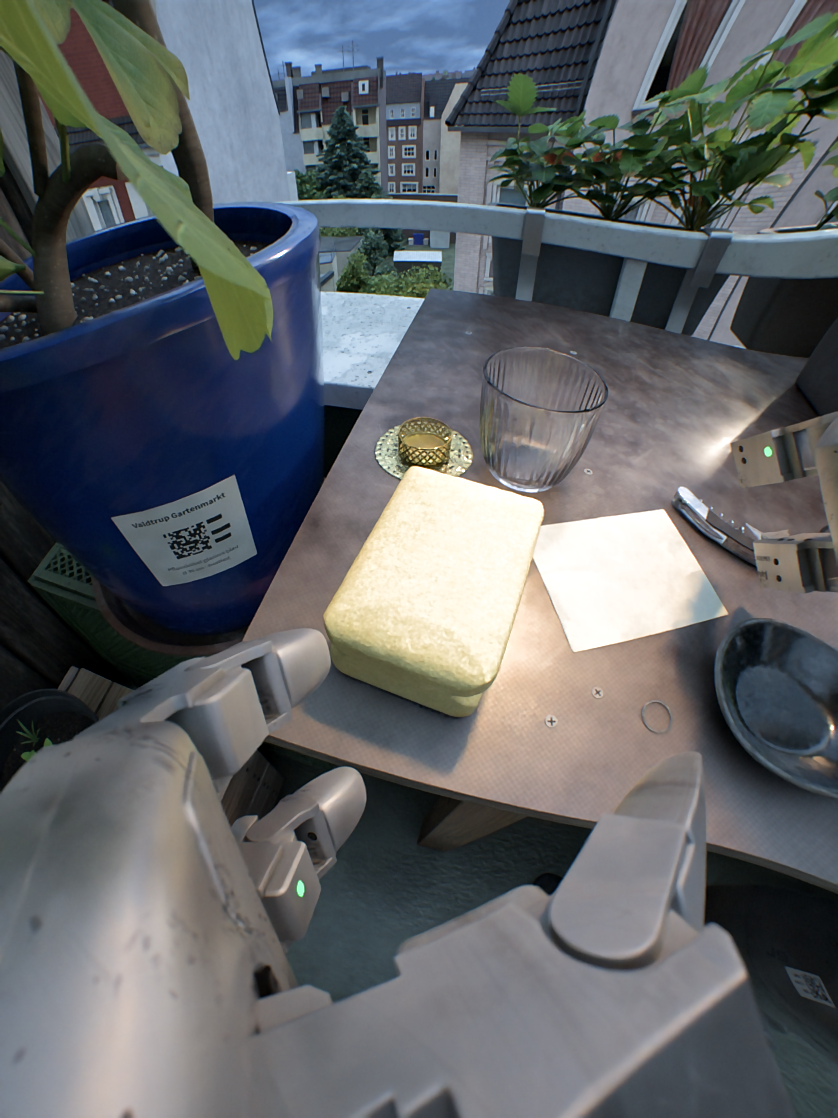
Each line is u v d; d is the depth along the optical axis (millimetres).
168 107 203
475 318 518
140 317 219
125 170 52
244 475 351
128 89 189
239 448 329
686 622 257
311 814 140
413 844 848
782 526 297
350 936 744
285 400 339
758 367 446
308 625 280
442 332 496
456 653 206
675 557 287
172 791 61
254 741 114
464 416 394
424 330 501
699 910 52
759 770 197
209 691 107
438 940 51
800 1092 584
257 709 120
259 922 71
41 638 743
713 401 402
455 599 221
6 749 570
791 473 174
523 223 524
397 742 233
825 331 518
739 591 266
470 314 525
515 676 249
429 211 553
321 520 330
